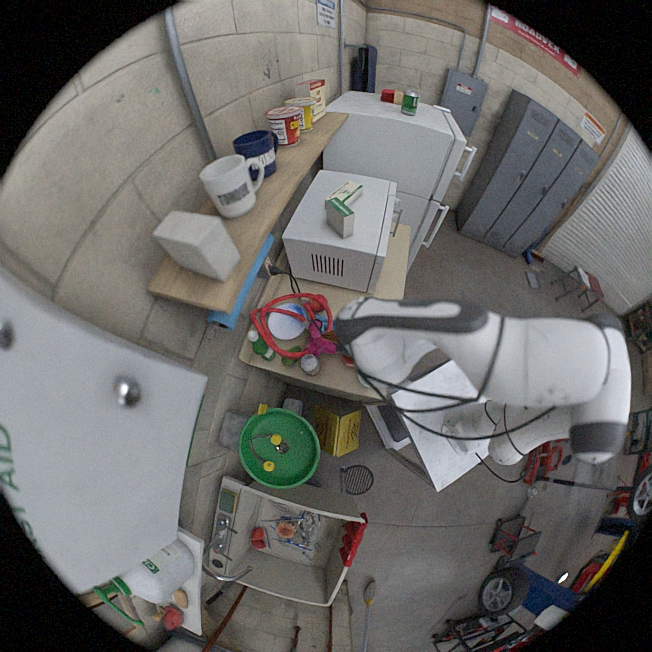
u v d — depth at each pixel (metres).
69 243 0.133
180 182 0.301
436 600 0.926
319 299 0.819
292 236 0.699
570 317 1.875
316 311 0.874
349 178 0.811
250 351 0.825
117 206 0.194
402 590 1.039
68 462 0.082
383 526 1.314
